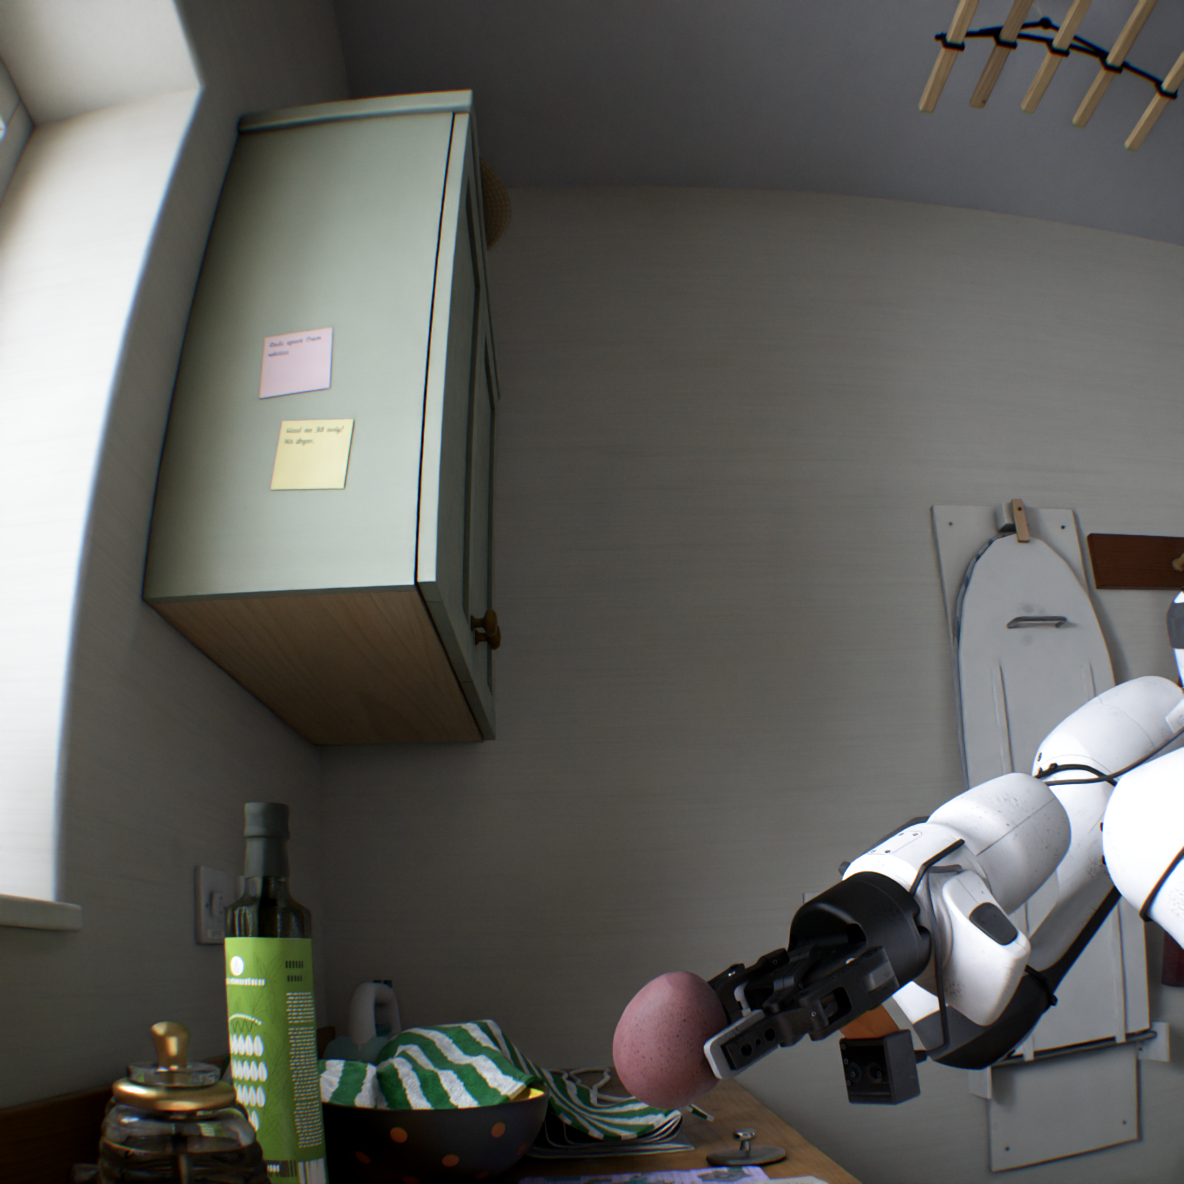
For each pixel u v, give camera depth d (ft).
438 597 3.101
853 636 5.762
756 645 5.685
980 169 6.300
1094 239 6.845
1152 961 5.447
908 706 5.692
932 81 4.416
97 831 2.463
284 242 3.227
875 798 5.535
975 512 5.983
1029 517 6.020
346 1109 2.085
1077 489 6.199
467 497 4.098
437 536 3.005
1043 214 6.758
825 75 5.444
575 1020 5.057
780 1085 5.073
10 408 2.514
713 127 5.913
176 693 3.158
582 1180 2.404
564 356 6.041
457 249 3.356
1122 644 5.948
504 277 6.162
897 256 6.533
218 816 3.540
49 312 2.611
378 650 3.558
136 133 2.830
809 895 5.324
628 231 6.347
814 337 6.262
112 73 2.702
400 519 2.996
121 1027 2.460
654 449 5.930
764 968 1.822
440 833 5.233
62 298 2.628
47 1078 1.962
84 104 2.805
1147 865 1.826
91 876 2.395
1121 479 6.265
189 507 2.935
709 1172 2.447
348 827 5.184
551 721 5.449
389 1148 2.071
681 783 5.441
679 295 6.242
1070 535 6.023
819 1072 5.111
